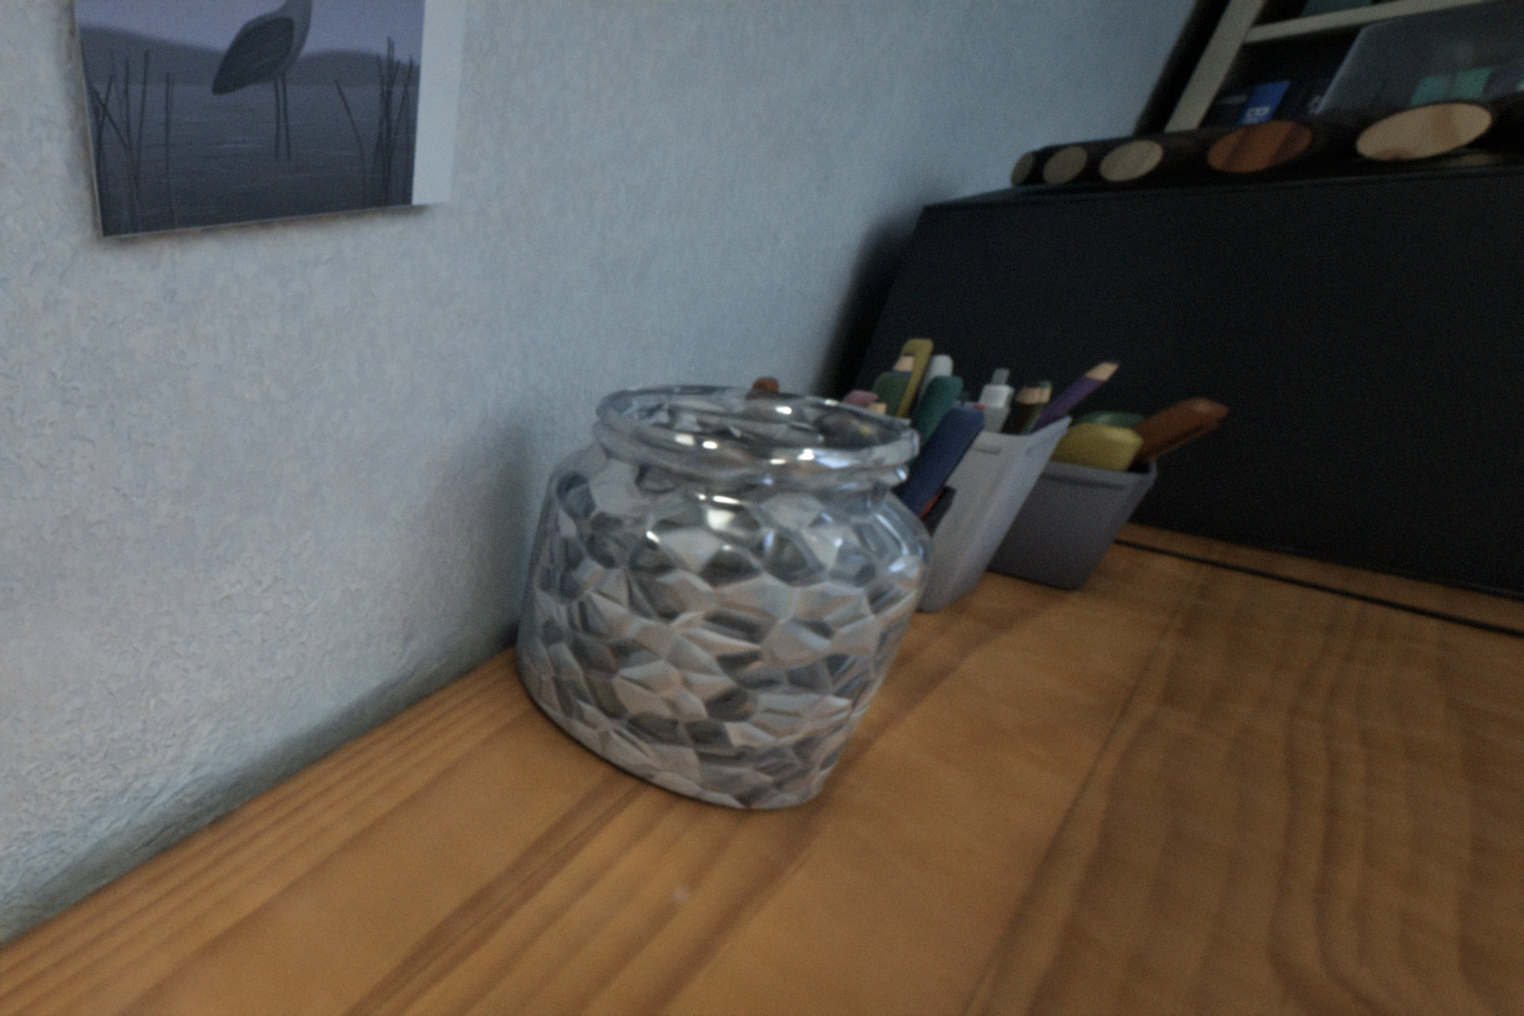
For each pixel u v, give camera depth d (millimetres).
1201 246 354
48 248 181
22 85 164
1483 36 707
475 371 297
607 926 211
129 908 234
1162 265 366
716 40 306
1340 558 338
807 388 524
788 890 215
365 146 212
